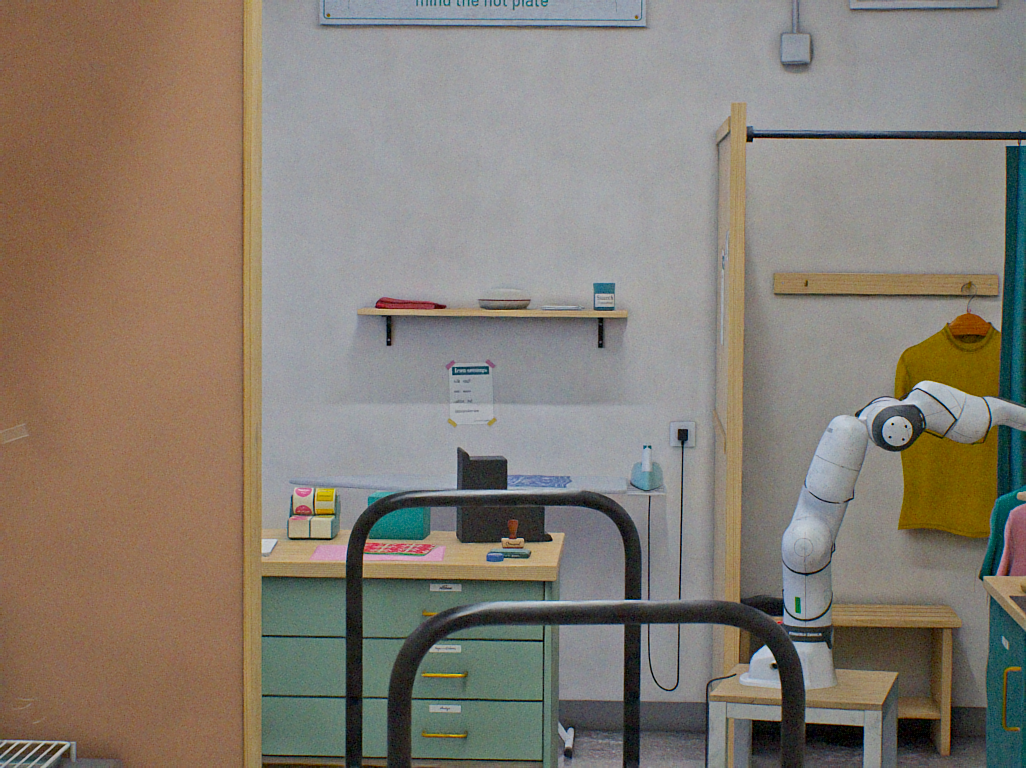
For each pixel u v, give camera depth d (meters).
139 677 3.998
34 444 3.982
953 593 7.906
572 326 7.920
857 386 7.879
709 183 7.863
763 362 7.892
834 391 7.885
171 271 3.950
